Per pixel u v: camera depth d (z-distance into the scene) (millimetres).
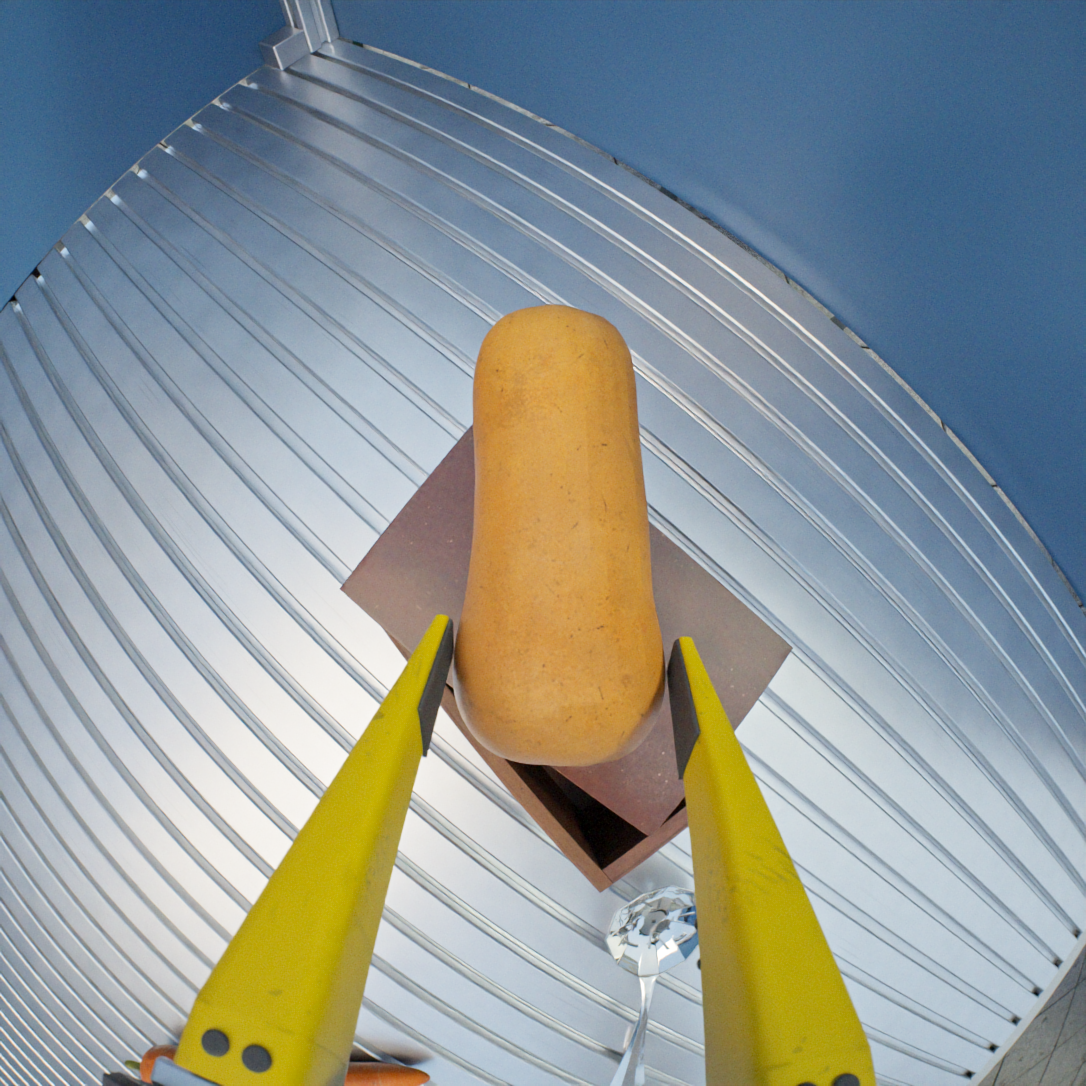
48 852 287
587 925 316
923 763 332
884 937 315
